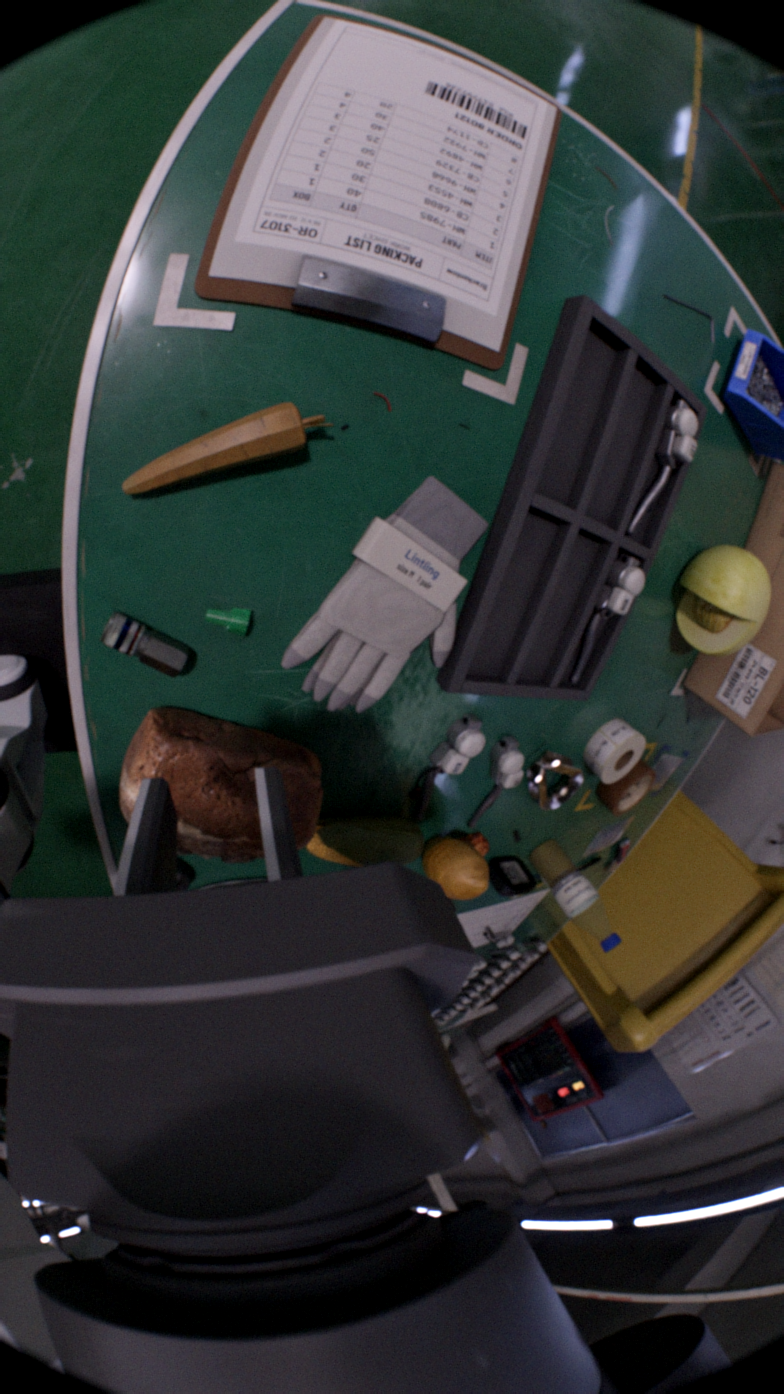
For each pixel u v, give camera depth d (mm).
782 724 586
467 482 306
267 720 363
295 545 289
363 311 197
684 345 278
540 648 425
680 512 403
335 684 350
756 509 455
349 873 88
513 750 484
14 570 773
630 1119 2293
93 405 182
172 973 61
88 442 194
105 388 180
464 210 168
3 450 612
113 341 164
